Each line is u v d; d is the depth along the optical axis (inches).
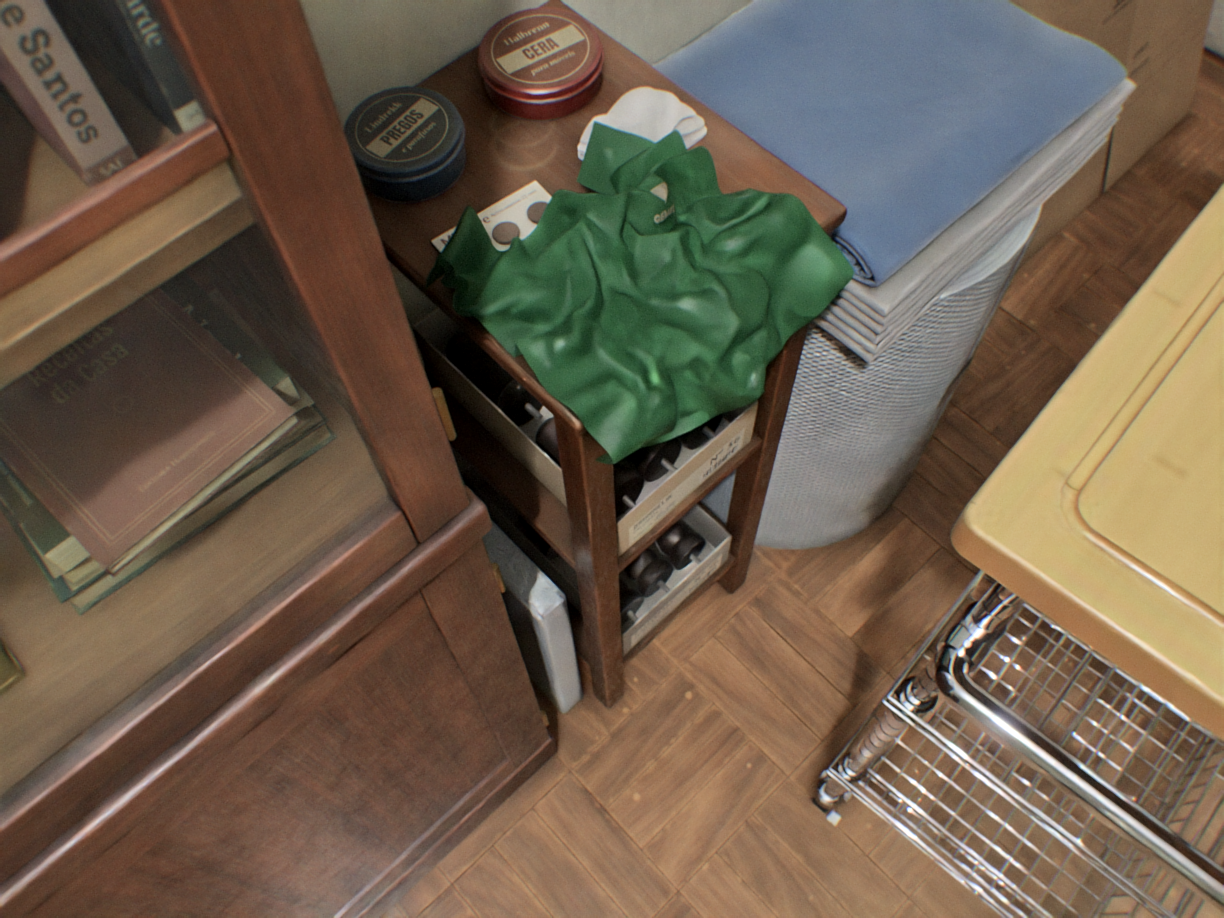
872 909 51.42
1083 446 22.43
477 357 43.07
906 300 36.30
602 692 54.12
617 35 40.91
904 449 52.46
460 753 43.58
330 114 15.48
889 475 54.70
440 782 44.34
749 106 38.31
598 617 42.97
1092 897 51.48
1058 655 57.21
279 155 15.31
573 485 32.93
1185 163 73.61
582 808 53.97
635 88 34.09
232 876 34.20
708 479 42.37
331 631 26.48
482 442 43.40
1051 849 52.55
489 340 29.56
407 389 21.89
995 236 39.70
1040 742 26.63
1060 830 32.58
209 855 31.64
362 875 45.33
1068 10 56.84
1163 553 21.24
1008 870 52.14
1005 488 22.01
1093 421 22.72
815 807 53.74
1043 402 64.75
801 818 53.50
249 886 36.00
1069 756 26.52
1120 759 54.55
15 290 13.77
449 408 44.21
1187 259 24.71
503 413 40.29
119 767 23.85
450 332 44.41
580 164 32.59
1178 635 20.43
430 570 27.98
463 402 43.77
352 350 19.66
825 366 43.35
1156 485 21.96
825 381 44.33
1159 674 20.57
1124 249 70.16
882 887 51.88
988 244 39.71
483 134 33.27
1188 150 74.17
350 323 19.08
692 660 57.52
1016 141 37.04
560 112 33.20
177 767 25.15
